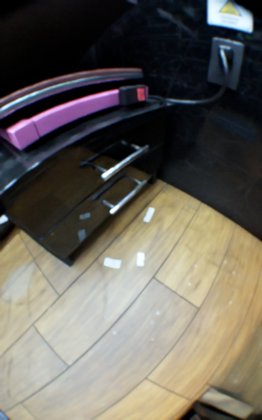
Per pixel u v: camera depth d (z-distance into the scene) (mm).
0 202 116
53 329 268
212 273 333
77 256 384
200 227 415
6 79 164
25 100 122
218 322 257
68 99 360
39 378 178
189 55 165
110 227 432
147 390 176
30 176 133
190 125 311
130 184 355
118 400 161
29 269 360
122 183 323
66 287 334
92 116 213
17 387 139
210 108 242
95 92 286
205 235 399
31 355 216
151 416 122
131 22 137
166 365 214
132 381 194
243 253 352
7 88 200
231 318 256
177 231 413
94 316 293
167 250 382
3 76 147
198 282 325
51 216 207
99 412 133
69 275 353
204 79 195
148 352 238
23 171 127
